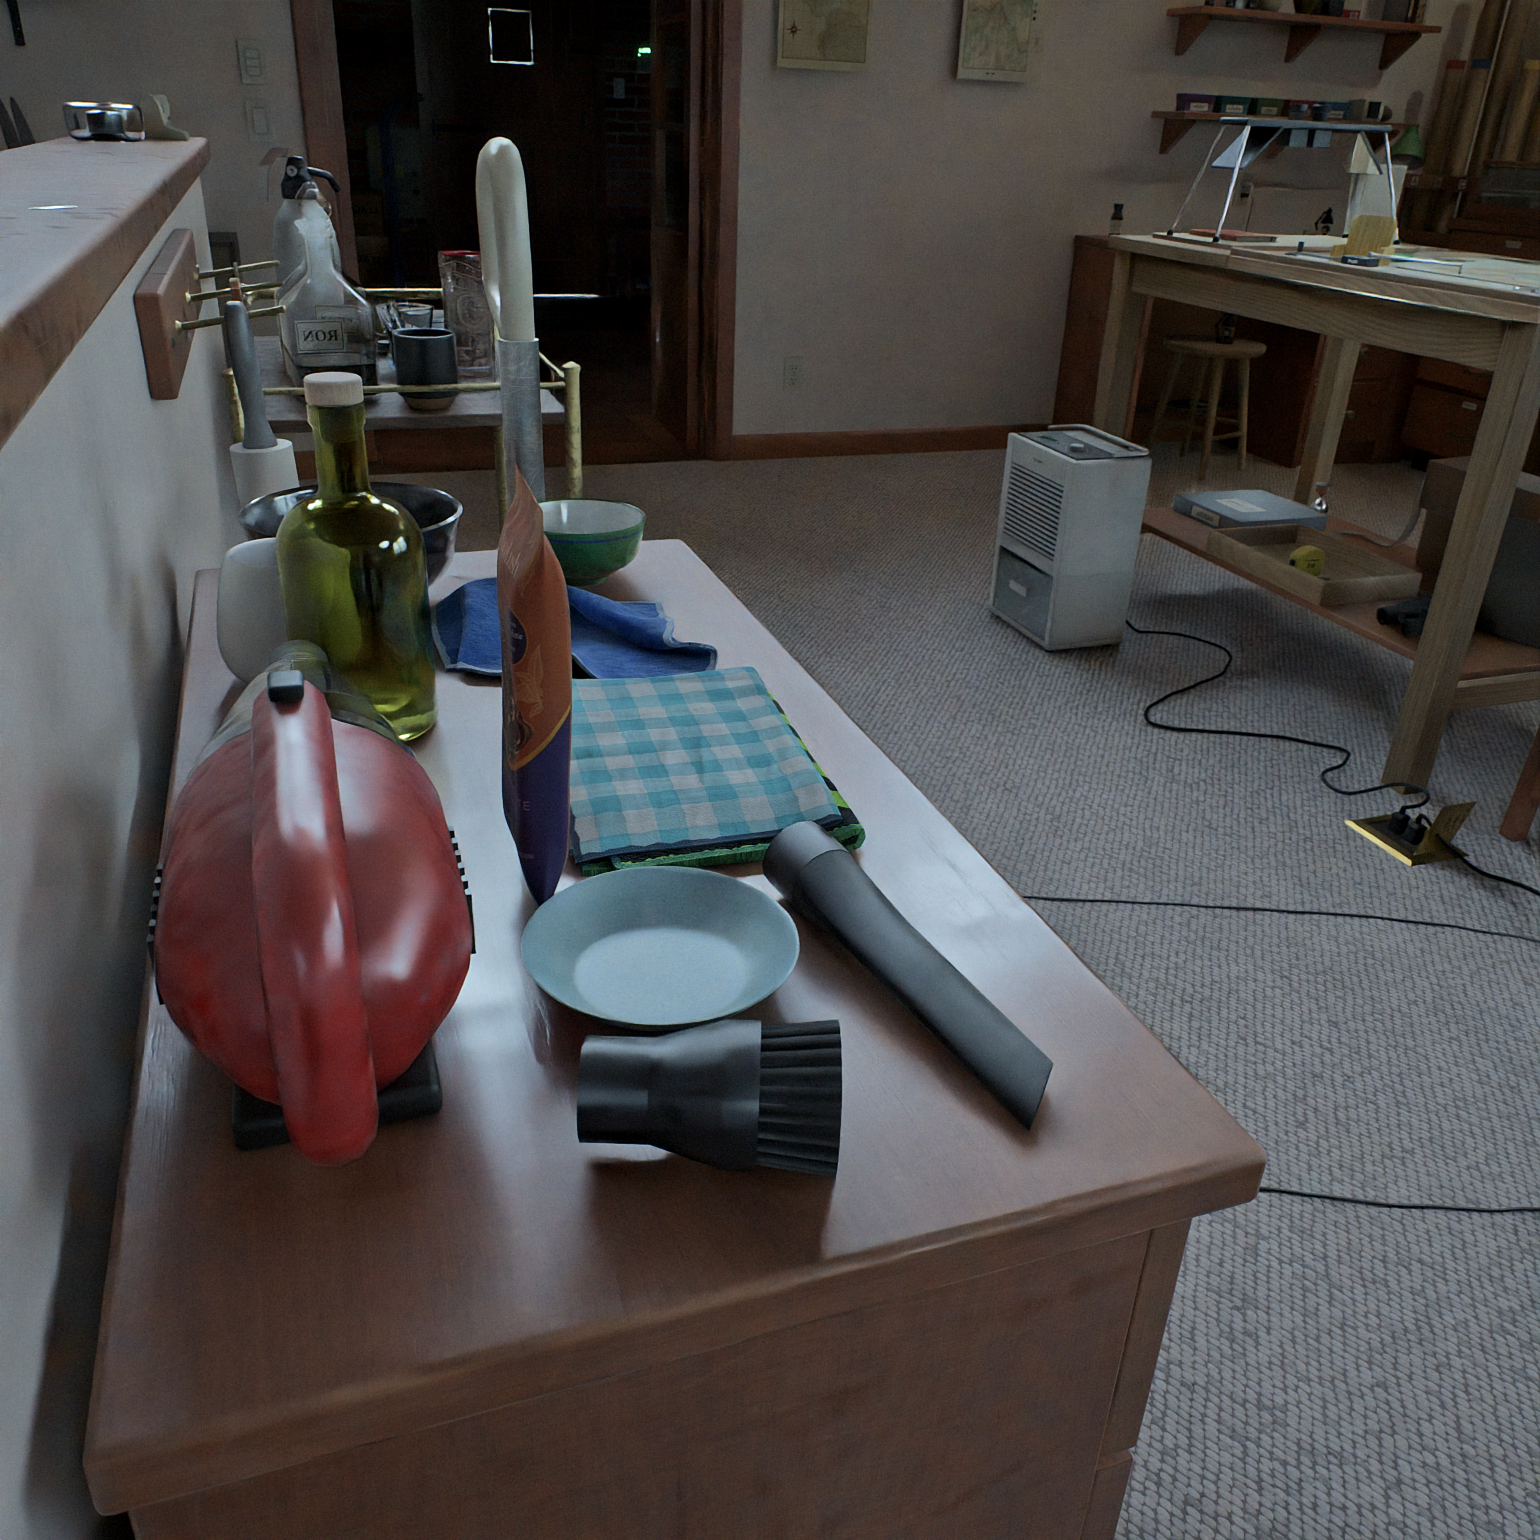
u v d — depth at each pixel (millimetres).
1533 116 4796
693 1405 452
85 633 610
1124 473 2921
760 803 671
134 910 651
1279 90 4806
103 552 691
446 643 881
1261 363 5027
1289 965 1957
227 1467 370
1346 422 4934
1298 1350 1334
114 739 654
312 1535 415
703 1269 421
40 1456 377
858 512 4133
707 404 4644
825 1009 547
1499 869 2246
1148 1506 1175
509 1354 391
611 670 862
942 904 624
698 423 5238
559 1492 448
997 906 625
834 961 578
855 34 4181
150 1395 372
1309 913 2090
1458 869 2240
